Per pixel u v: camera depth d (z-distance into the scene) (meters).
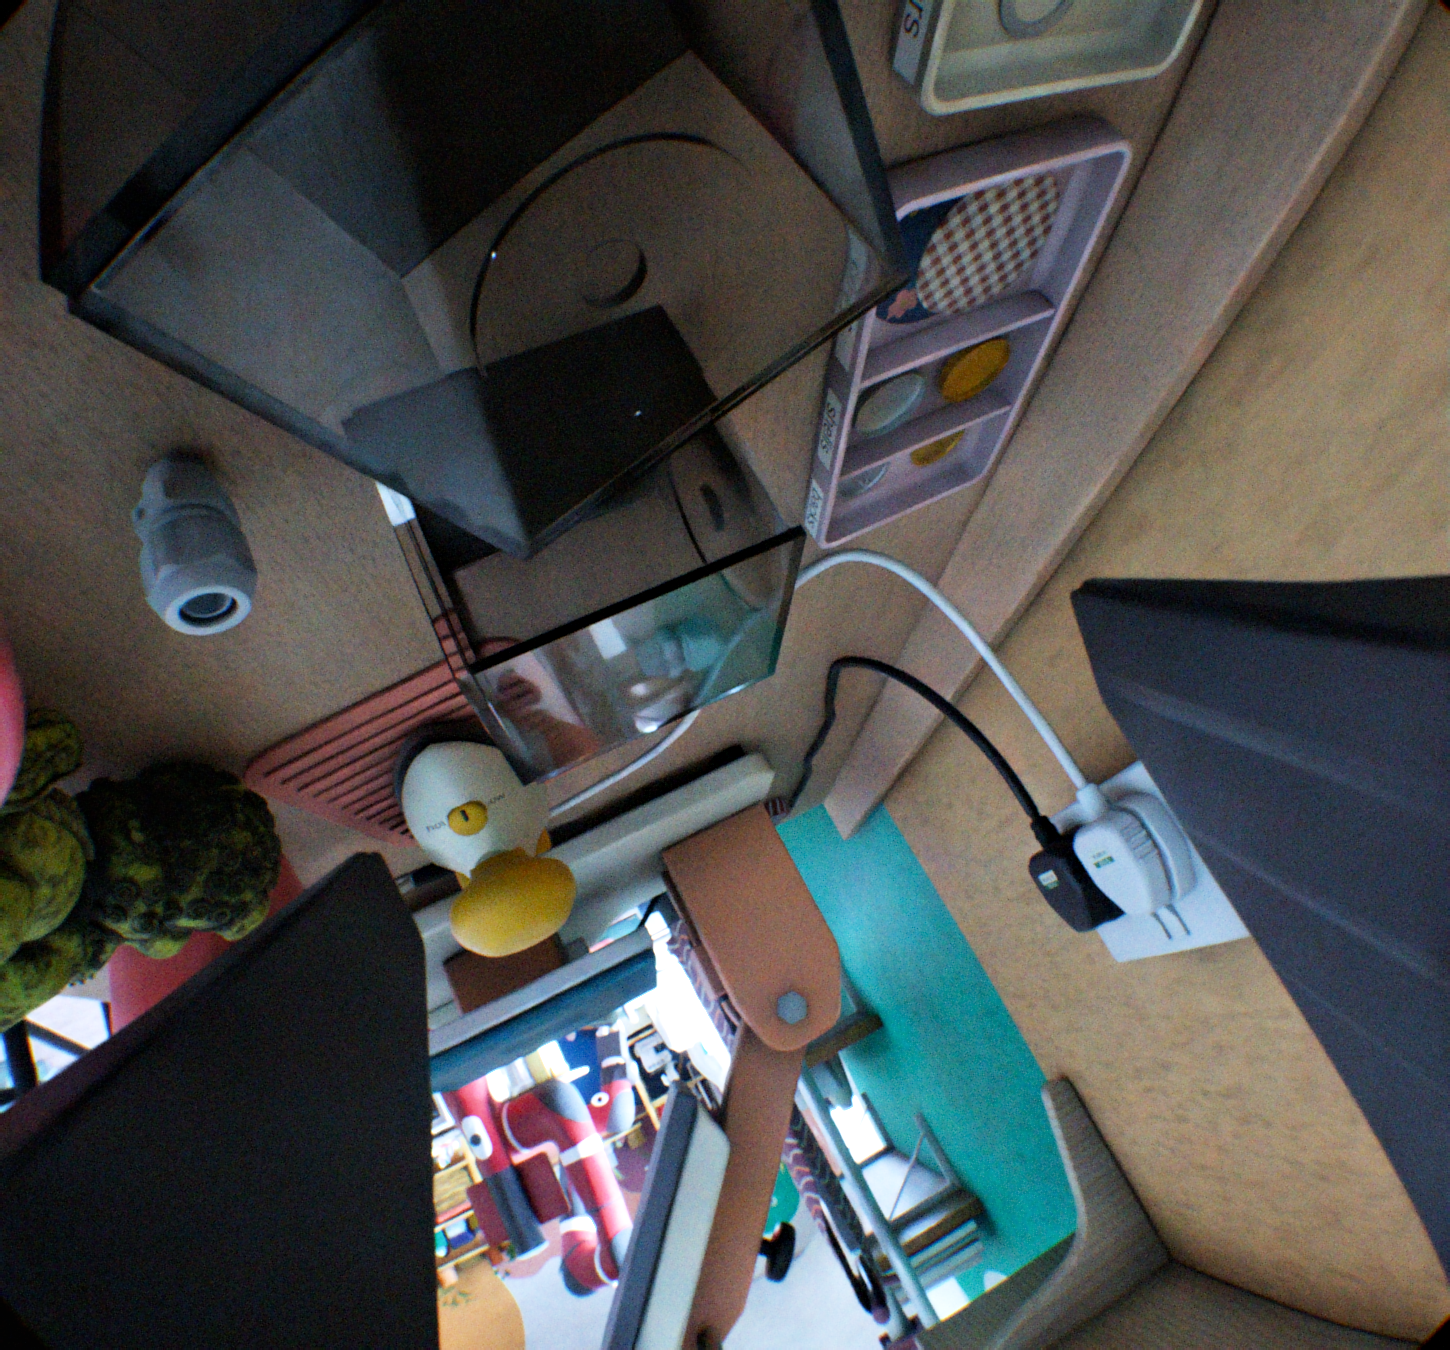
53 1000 2.573
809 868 1.276
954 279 0.244
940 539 0.434
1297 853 0.053
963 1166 1.166
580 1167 1.982
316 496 0.204
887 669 0.479
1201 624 0.056
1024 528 0.389
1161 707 0.066
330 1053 0.064
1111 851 0.349
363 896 0.077
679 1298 0.432
